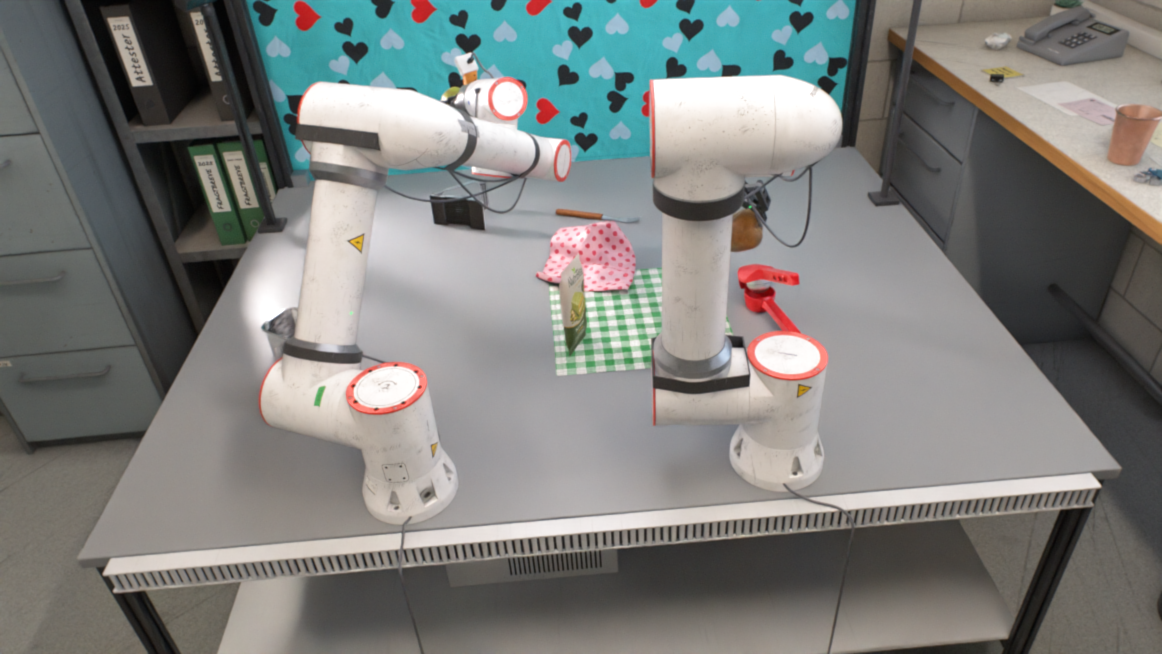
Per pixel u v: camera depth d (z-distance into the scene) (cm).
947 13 260.1
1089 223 245.6
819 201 206.0
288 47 208.9
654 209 206.5
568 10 208.7
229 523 127.8
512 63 215.3
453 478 130.0
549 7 207.9
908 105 261.7
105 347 230.8
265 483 134.5
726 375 120.0
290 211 214.9
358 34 208.3
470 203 198.3
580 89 220.6
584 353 159.1
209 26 178.9
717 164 96.7
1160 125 189.9
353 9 204.8
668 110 94.3
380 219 208.9
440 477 126.9
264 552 123.2
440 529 125.4
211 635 194.5
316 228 122.3
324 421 120.7
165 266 248.3
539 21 209.7
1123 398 247.2
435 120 118.1
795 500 126.8
